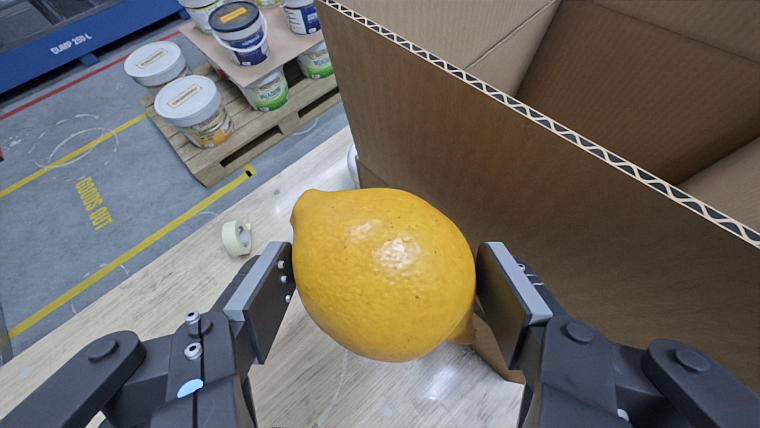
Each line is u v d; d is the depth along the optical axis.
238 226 0.422
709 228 0.065
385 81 0.119
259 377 0.369
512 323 0.077
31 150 1.807
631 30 0.297
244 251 0.422
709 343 0.089
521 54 0.343
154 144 1.768
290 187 0.501
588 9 0.311
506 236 0.136
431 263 0.083
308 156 0.530
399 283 0.081
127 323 0.411
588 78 0.354
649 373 0.058
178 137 1.584
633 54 0.308
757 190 0.219
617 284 0.101
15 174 1.724
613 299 0.109
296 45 1.481
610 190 0.076
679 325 0.093
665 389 0.055
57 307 1.333
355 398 0.353
